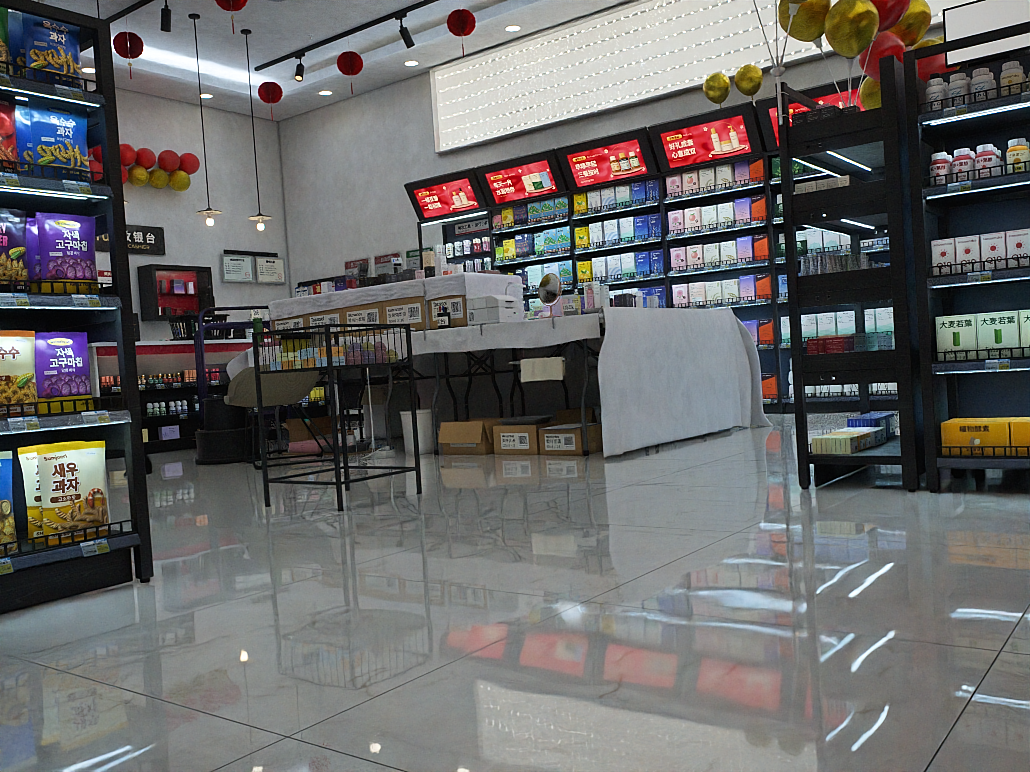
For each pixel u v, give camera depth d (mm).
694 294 7457
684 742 1227
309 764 1237
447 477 4411
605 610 1895
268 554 2758
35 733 1420
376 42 9146
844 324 6755
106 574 2429
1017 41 3152
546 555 2475
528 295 8868
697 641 1651
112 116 2442
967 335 2975
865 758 1144
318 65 9704
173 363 7671
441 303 5671
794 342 3287
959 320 2986
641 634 1715
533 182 8221
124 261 2454
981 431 2968
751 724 1271
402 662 1645
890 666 1459
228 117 10417
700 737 1239
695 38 7721
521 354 5191
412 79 9650
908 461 3083
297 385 5532
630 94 8121
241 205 10514
